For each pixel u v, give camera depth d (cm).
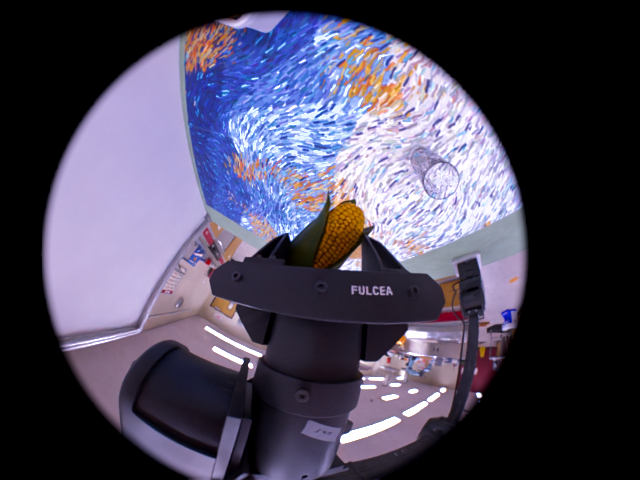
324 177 32.9
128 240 33.4
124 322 38.1
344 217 10.0
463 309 15.7
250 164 38.9
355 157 24.1
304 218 51.0
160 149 27.5
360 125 17.3
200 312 424.7
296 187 40.2
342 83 11.1
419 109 7.7
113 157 12.7
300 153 29.6
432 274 36.1
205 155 40.9
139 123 13.5
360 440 59.5
